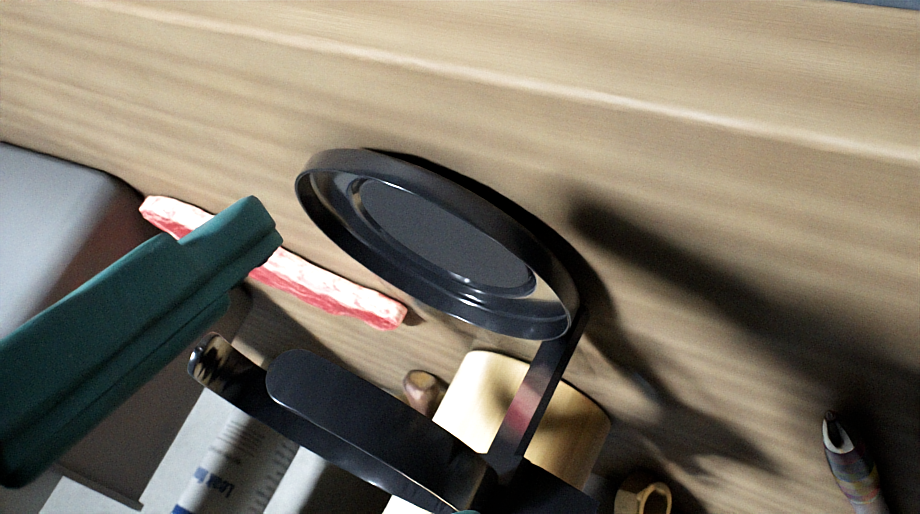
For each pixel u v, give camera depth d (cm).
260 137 30.8
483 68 20.9
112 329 13.5
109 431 46.9
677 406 34.2
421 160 26.2
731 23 19.1
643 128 19.4
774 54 18.4
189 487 67.9
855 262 20.0
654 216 22.5
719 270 23.3
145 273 14.4
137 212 45.6
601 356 33.5
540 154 22.6
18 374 12.2
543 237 26.8
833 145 17.0
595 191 22.8
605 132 20.3
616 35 20.0
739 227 21.0
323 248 38.6
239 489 67.0
